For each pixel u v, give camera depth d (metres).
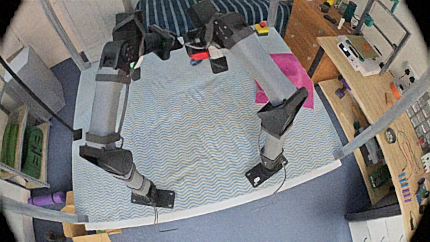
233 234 1.453
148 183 0.641
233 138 0.884
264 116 0.488
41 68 1.634
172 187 0.794
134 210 0.748
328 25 1.357
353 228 1.282
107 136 0.378
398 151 0.878
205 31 0.478
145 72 1.066
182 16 1.800
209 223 1.499
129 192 0.782
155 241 1.427
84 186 0.787
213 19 0.439
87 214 0.728
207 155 0.853
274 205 1.545
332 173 1.634
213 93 0.989
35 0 1.380
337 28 1.348
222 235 1.452
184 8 1.906
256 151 0.855
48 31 1.881
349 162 1.669
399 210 0.827
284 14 1.931
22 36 1.688
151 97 0.989
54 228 1.395
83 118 0.949
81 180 0.799
